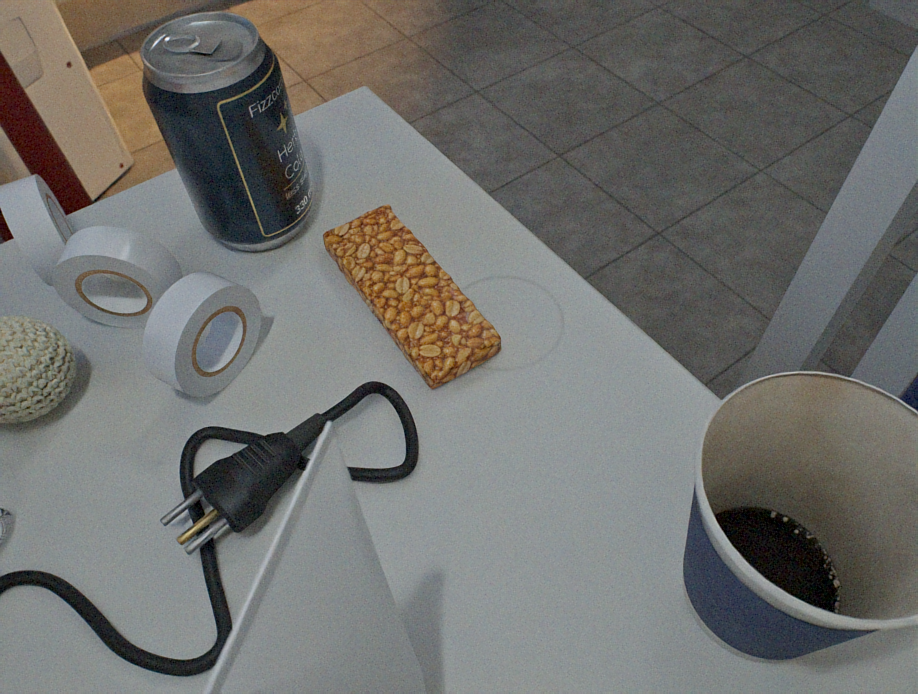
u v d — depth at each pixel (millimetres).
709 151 1599
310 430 335
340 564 177
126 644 289
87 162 1497
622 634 291
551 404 356
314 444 347
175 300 329
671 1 1976
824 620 202
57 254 381
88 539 321
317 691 172
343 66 1833
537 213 1497
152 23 1968
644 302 1348
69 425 357
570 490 329
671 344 1289
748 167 1564
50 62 1354
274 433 330
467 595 302
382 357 376
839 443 264
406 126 490
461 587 304
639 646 288
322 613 171
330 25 1949
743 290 1359
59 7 1813
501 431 348
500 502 326
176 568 312
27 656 292
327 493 171
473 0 2007
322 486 169
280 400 362
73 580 310
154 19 1967
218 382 360
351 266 395
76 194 636
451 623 295
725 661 284
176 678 286
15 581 306
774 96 1711
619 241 1443
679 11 1945
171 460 343
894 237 449
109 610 302
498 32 1907
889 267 1384
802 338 507
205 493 310
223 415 358
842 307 482
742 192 1518
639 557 310
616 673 283
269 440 327
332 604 174
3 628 299
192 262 420
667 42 1858
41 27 1316
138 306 383
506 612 297
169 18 1986
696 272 1389
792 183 1531
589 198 1520
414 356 359
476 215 437
